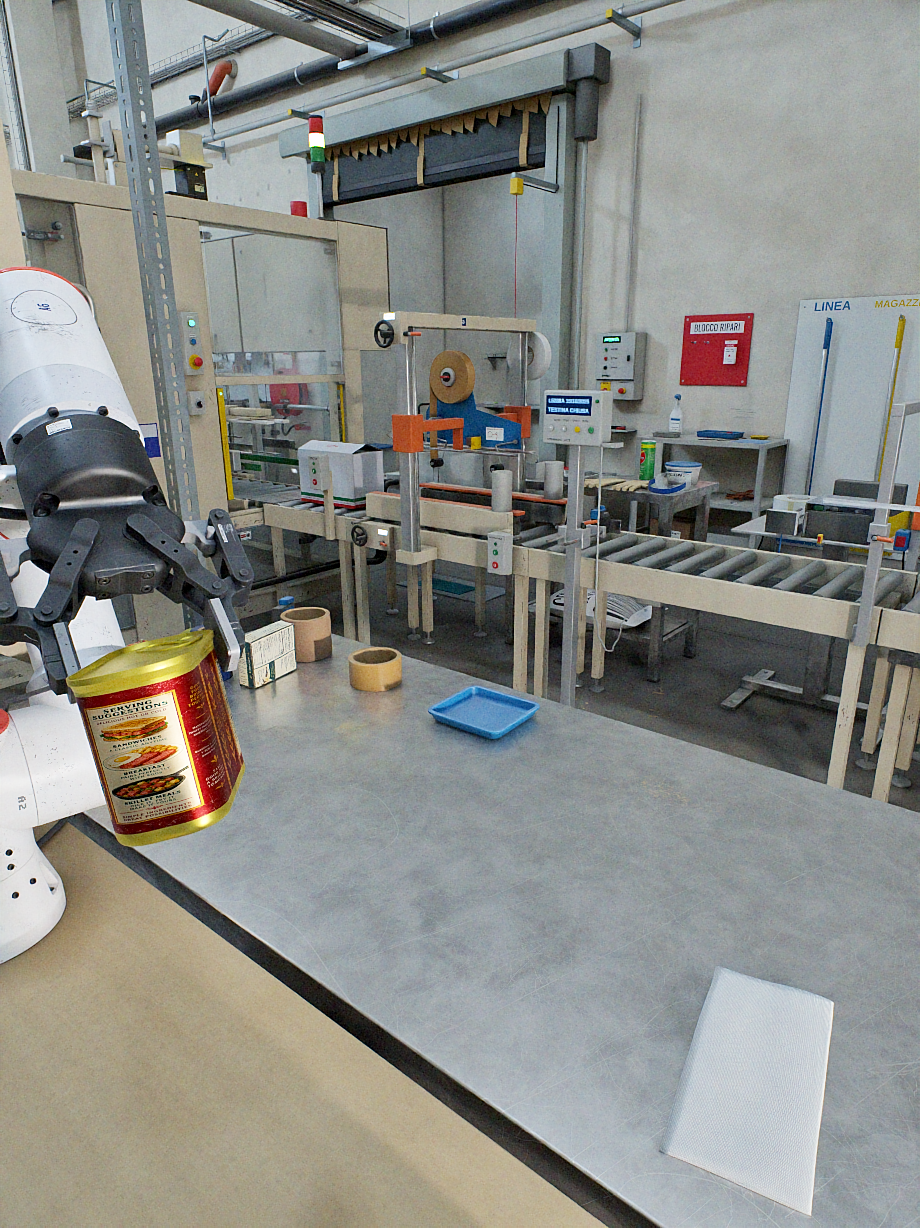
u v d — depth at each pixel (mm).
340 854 887
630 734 1168
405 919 783
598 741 1147
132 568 433
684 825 938
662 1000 682
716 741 2979
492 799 997
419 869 860
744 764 1079
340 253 4008
